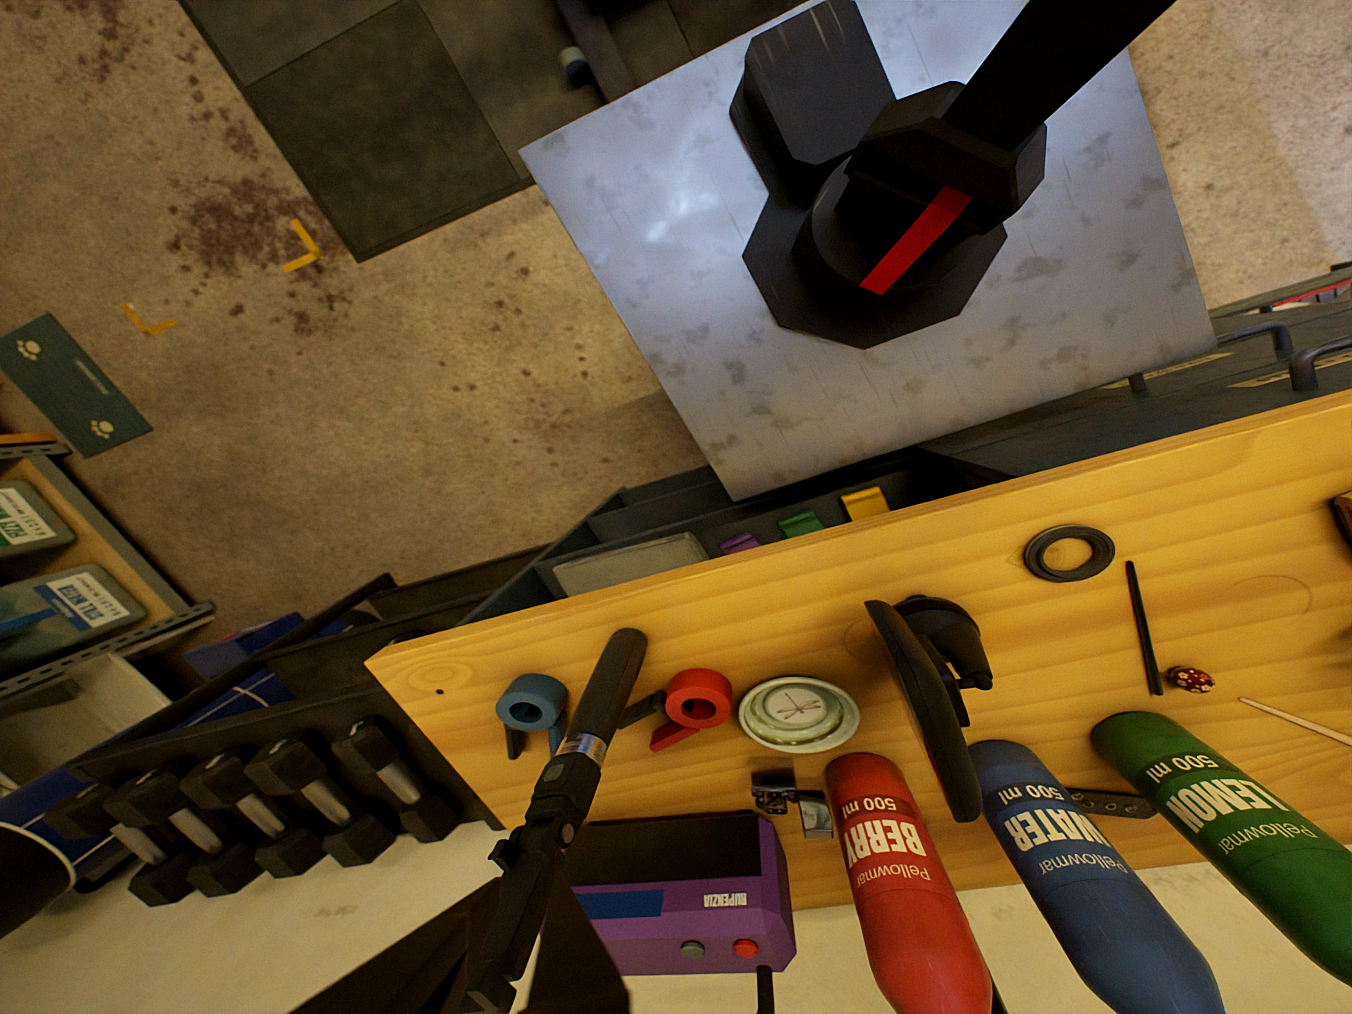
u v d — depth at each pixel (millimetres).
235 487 1406
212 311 1242
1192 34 903
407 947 105
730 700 375
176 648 1631
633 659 345
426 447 1312
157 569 1529
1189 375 504
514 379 1229
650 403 1218
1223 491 314
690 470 1172
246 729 690
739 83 374
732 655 389
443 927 112
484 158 1069
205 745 709
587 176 411
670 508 924
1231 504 316
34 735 1373
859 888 309
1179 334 410
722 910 352
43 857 766
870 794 363
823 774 420
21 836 766
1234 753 376
